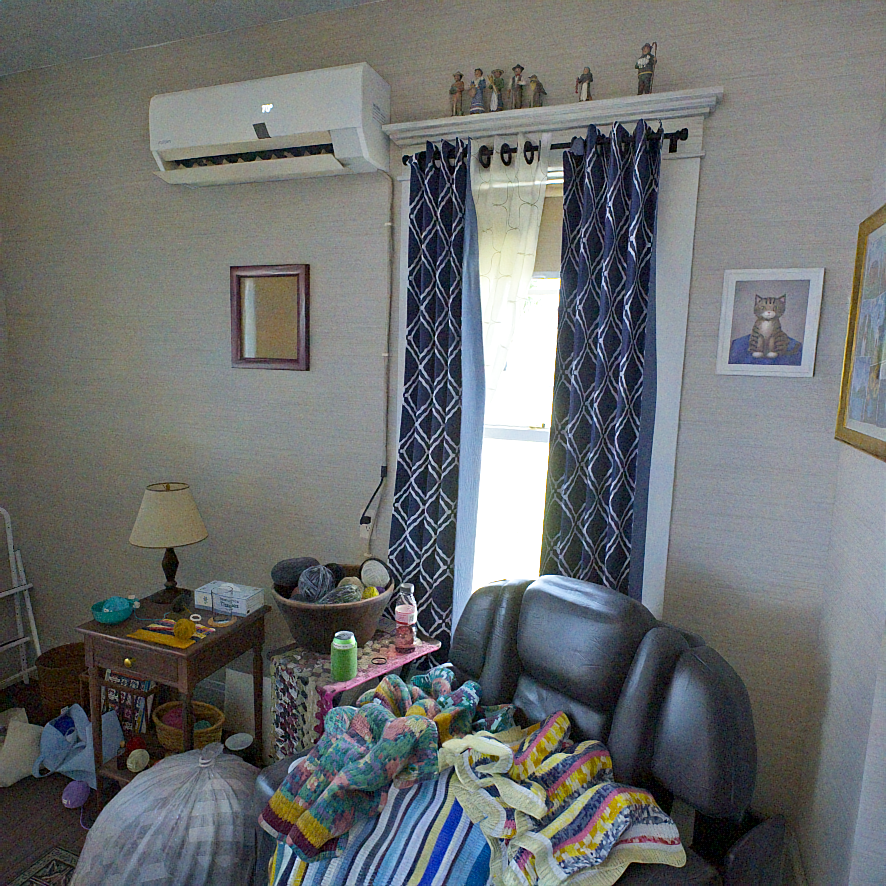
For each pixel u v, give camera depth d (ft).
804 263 5.836
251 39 7.650
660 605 6.610
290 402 8.059
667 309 6.248
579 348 6.234
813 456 5.994
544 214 6.796
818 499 6.021
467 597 7.106
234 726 8.418
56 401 9.587
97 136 8.693
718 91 5.668
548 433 7.136
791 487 6.093
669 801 5.015
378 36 7.065
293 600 6.545
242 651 7.537
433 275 6.801
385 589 6.990
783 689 6.332
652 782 4.754
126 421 9.117
